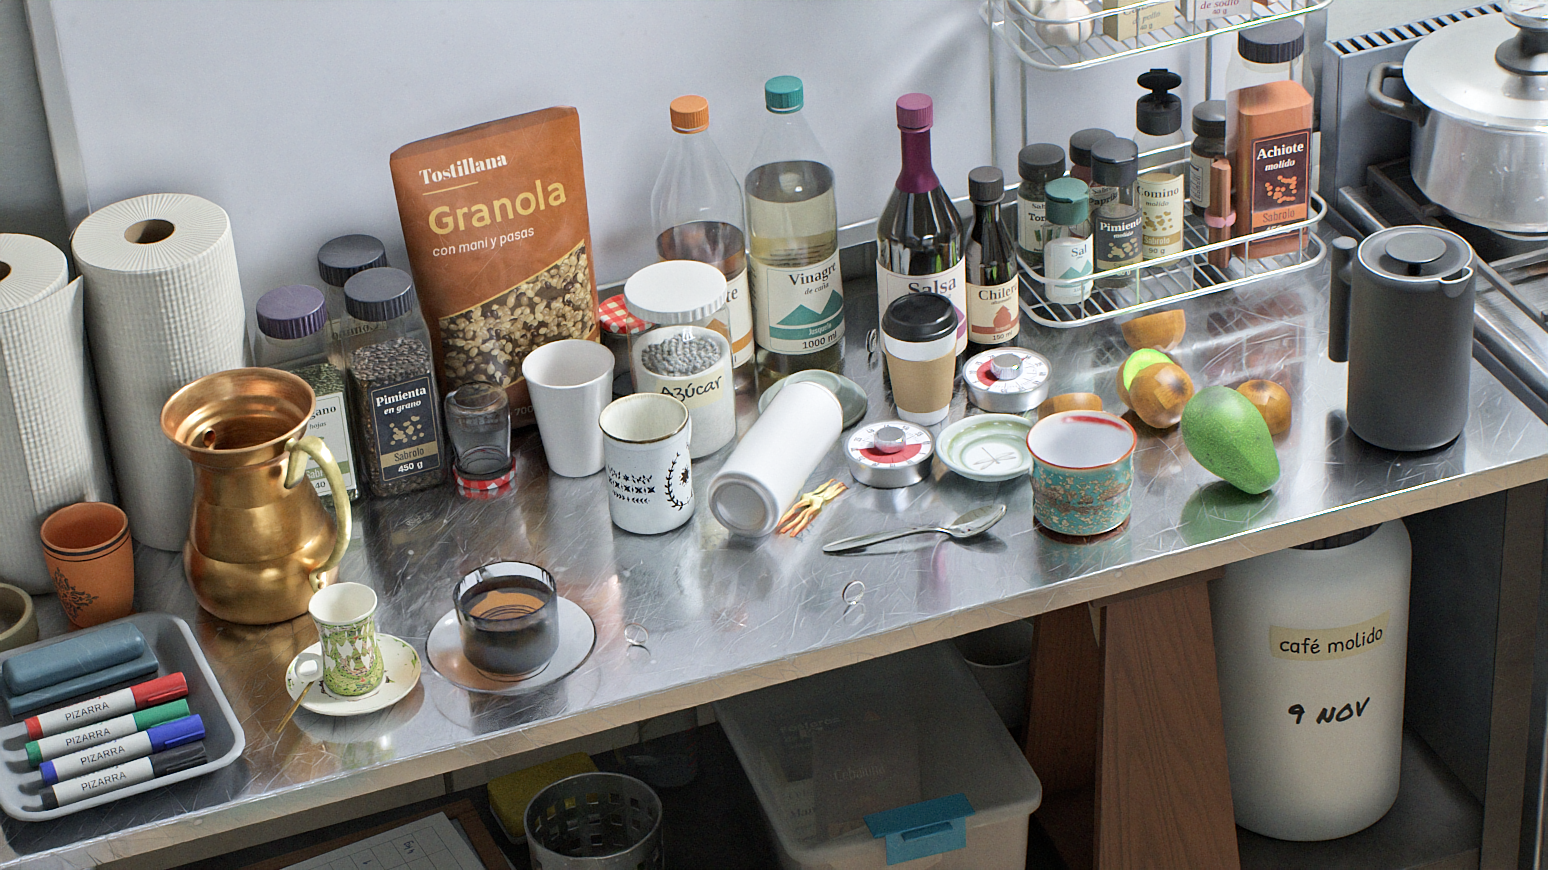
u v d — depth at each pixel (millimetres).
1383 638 3153
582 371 3120
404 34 3043
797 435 3024
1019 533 2974
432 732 2837
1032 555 2946
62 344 2952
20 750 2873
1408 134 3327
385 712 2866
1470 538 3247
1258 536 2944
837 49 3171
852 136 3223
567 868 3218
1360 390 2996
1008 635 3476
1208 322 3212
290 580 2956
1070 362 3182
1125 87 3278
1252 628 3155
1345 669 3153
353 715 2867
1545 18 3119
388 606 2987
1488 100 3133
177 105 3018
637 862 3223
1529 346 3089
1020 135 3274
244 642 2967
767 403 3159
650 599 2954
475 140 3055
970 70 3222
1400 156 3338
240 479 2916
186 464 3035
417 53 3056
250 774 2818
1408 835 3261
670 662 2879
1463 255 2935
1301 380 3117
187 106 3021
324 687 2893
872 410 3153
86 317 3000
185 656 2934
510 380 3143
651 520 3018
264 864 3358
